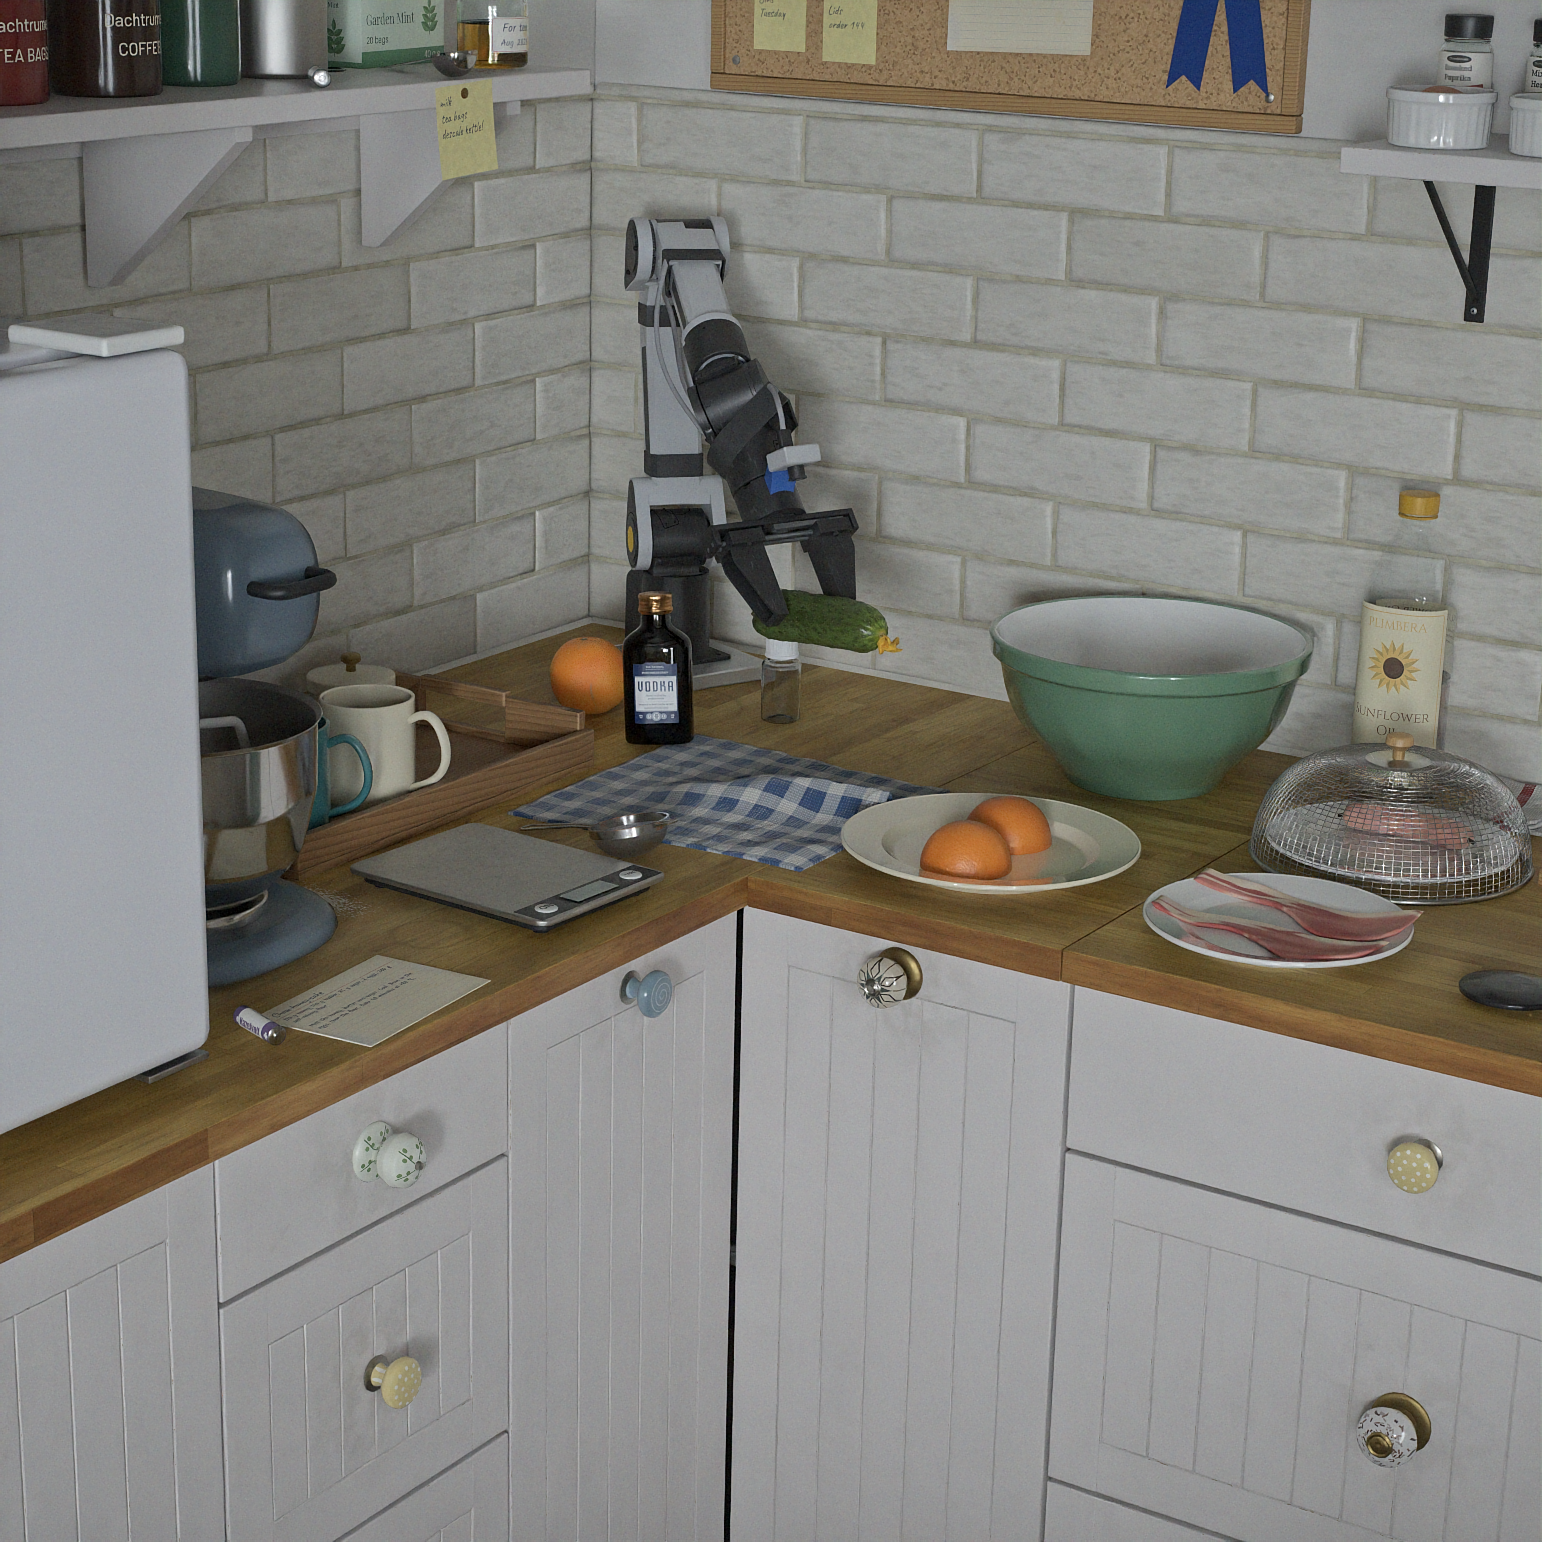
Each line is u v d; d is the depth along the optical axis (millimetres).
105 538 1922
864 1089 2549
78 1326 1988
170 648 1989
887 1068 2531
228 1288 2106
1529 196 2663
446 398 3064
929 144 2971
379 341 2961
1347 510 2828
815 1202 2605
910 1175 2543
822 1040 2561
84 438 1892
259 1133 2073
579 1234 2462
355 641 3008
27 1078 1950
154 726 1989
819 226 3060
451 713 2977
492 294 3089
